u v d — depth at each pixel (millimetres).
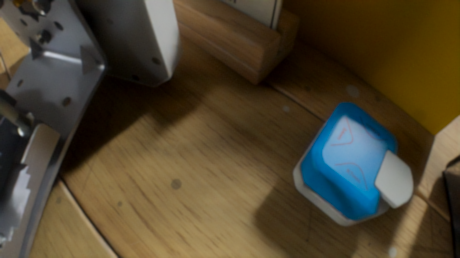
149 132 159
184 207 136
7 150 110
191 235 129
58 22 122
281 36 169
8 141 110
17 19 123
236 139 159
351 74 195
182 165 149
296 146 158
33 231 106
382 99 183
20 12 115
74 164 145
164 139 157
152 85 176
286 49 187
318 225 133
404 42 142
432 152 159
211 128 163
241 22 164
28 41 150
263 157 154
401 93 170
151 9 108
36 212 109
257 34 158
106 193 137
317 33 194
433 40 123
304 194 139
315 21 187
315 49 207
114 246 122
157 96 174
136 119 164
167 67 148
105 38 137
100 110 167
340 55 192
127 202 136
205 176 146
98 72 145
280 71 191
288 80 186
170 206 136
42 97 139
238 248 126
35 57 153
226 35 166
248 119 167
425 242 124
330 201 124
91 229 126
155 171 146
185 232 129
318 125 167
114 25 122
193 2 176
